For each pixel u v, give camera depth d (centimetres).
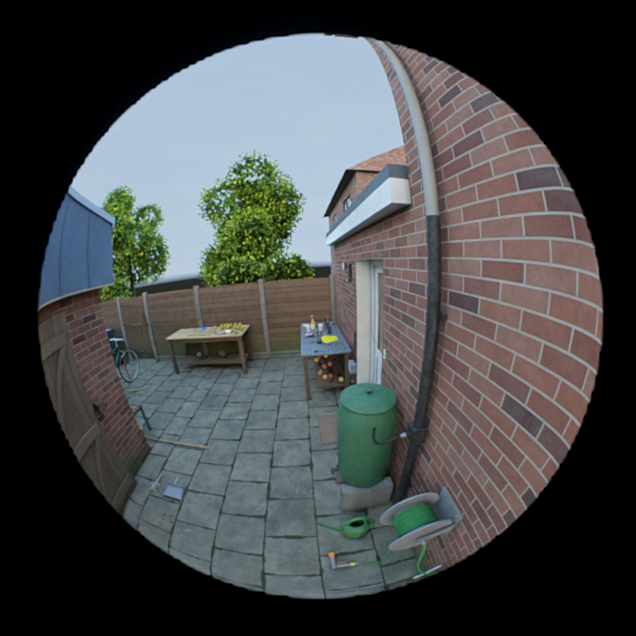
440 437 103.3
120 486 114.8
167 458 204.1
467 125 55.4
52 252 70.7
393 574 76.4
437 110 68.8
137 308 464.3
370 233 211.7
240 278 513.8
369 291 294.9
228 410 319.5
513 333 58.6
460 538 57.0
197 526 122.7
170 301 469.7
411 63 60.2
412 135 99.9
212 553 94.5
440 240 94.0
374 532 129.5
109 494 84.5
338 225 312.4
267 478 198.2
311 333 412.9
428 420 118.4
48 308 79.4
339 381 366.4
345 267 306.7
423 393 112.2
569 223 27.6
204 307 480.6
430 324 103.6
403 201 122.4
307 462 222.3
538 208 39.3
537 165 31.5
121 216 540.4
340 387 381.7
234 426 282.8
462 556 40.6
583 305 27.6
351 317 339.1
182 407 317.0
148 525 93.6
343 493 149.8
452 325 96.6
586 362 25.0
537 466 34.6
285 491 182.2
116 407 170.3
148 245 597.0
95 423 120.6
